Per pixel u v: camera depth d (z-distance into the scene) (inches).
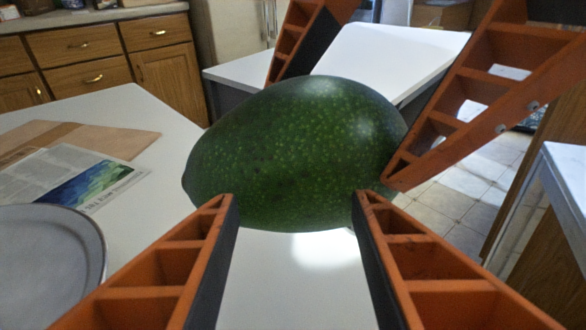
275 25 78.07
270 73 6.37
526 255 40.95
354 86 4.60
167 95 75.38
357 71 47.94
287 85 4.67
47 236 13.05
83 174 18.44
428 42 60.64
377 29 71.97
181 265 3.11
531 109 3.58
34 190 17.29
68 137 22.43
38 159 20.04
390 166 4.05
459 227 59.32
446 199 65.94
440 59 51.40
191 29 77.44
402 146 4.02
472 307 2.45
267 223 4.77
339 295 11.71
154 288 2.53
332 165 4.08
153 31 67.68
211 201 3.82
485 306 2.44
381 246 2.88
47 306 11.02
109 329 2.63
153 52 69.37
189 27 73.22
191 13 74.25
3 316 11.05
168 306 2.50
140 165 19.48
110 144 21.33
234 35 74.13
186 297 2.42
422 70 47.22
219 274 3.07
